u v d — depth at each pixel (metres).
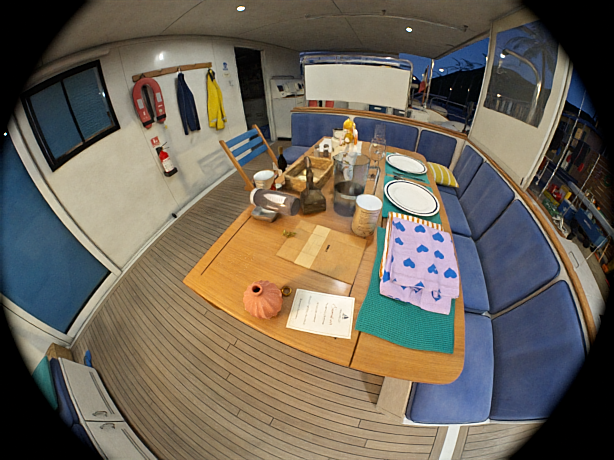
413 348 0.296
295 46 2.644
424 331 0.321
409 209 0.621
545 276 0.282
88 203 0.874
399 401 0.433
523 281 0.391
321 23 1.424
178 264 1.358
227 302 0.410
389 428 0.488
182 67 1.257
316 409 0.627
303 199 0.615
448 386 0.342
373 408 0.596
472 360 0.377
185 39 1.084
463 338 0.283
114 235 1.183
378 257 0.488
